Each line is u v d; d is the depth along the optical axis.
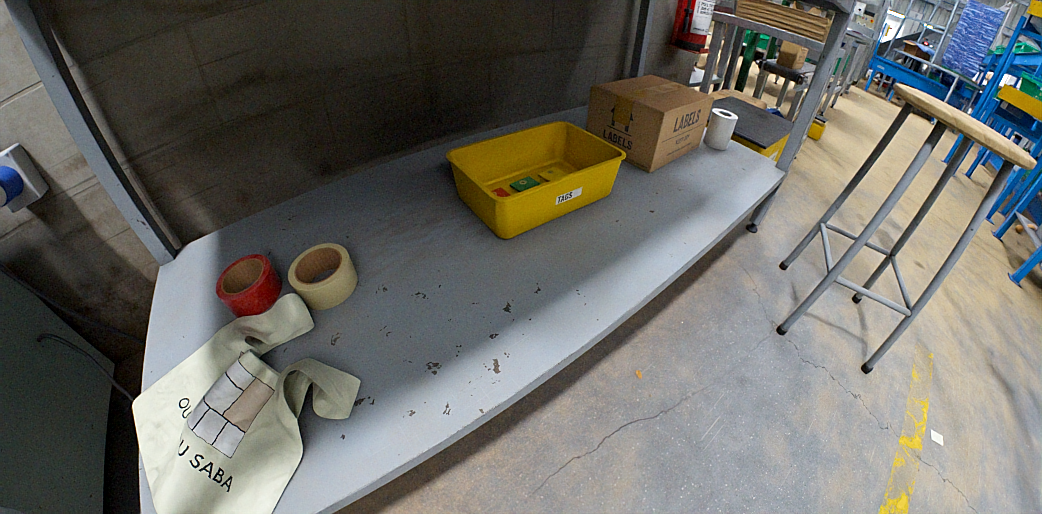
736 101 1.313
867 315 0.770
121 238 0.482
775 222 1.094
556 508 0.486
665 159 0.823
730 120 0.872
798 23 1.066
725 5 2.732
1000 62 1.290
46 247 0.359
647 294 0.520
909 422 0.518
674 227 0.647
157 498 0.228
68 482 0.241
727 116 0.881
